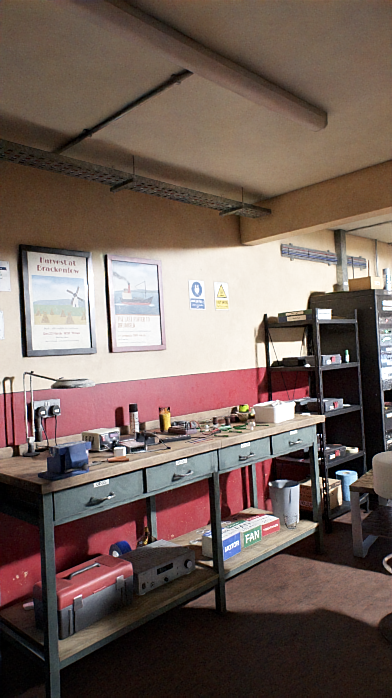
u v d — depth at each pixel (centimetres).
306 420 319.3
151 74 196.7
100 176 269.5
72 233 283.1
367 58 195.3
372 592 279.8
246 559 280.7
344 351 423.9
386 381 413.4
